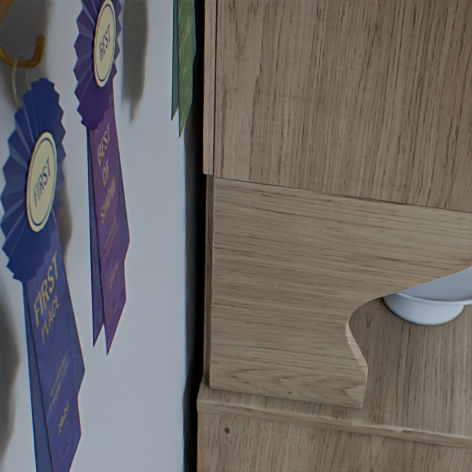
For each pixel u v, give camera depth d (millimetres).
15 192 480
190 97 904
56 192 544
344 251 1228
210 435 1456
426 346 1493
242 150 1148
